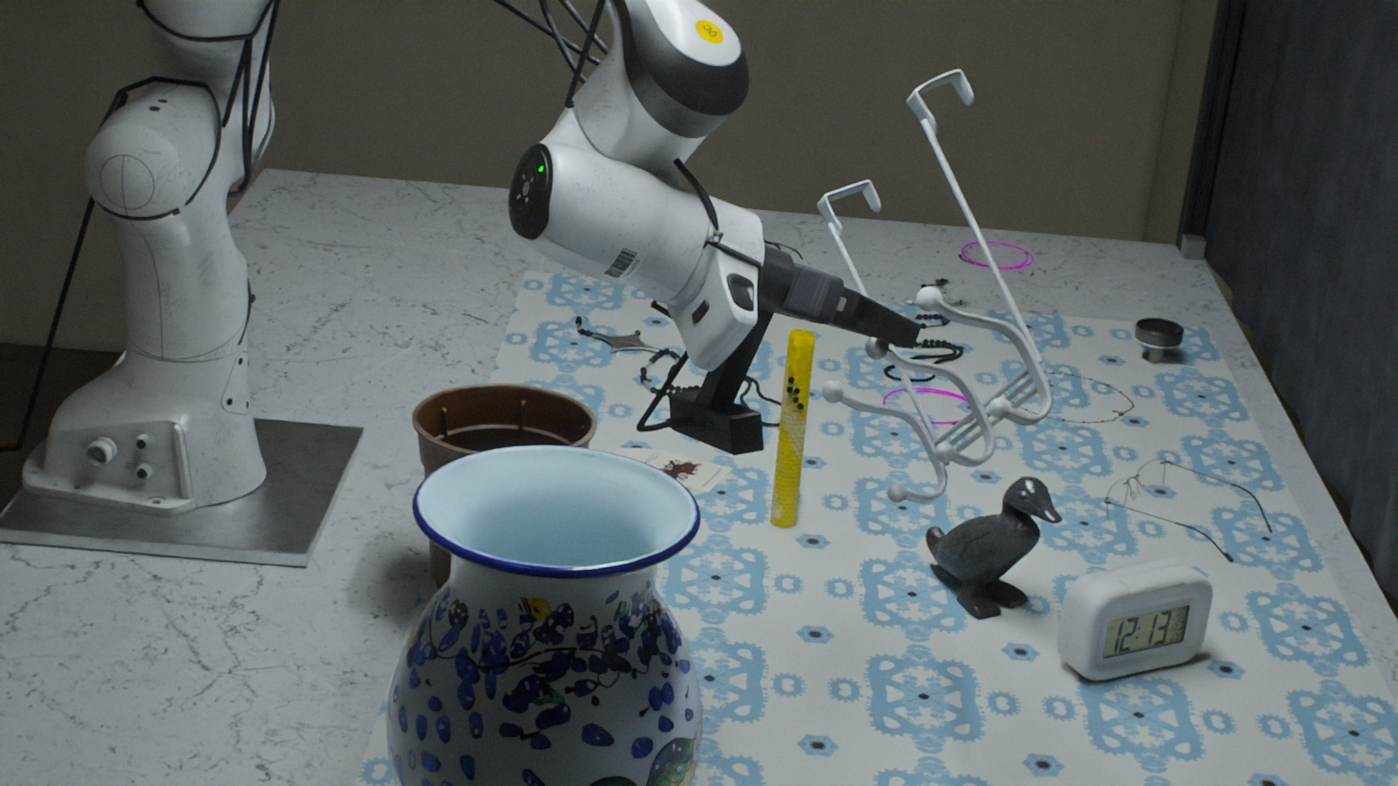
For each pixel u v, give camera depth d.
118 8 4.109
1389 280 2.148
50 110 4.196
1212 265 2.898
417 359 2.405
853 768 1.701
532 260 2.731
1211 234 2.912
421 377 2.359
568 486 1.498
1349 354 2.235
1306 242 2.443
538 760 1.384
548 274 2.687
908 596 1.973
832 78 4.103
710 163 4.180
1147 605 1.845
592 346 2.477
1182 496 2.219
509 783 1.388
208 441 1.990
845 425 2.323
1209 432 2.379
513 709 1.384
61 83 4.173
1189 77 3.901
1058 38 4.054
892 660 1.863
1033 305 2.715
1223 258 2.861
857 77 4.100
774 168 4.179
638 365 2.435
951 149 4.148
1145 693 1.843
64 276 4.333
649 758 1.414
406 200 2.913
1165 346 2.530
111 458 1.985
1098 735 1.775
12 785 1.597
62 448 2.002
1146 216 4.185
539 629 1.386
